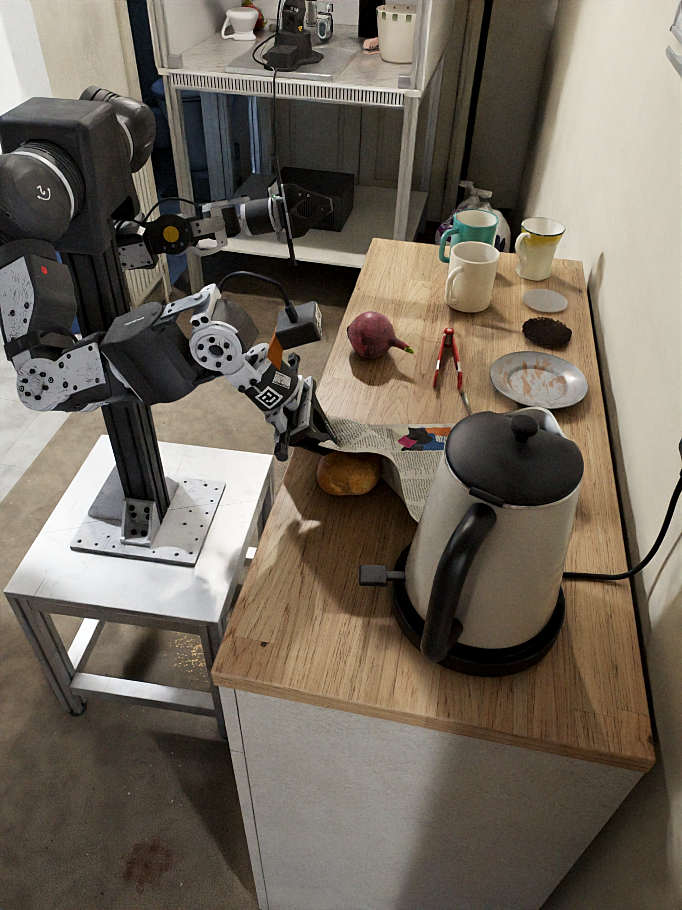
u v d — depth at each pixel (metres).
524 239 1.238
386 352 1.080
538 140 2.888
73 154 0.842
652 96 1.068
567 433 0.942
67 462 2.171
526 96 3.209
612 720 0.634
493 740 0.638
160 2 2.215
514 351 1.091
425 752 0.690
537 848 0.792
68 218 0.807
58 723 1.537
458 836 0.815
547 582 0.613
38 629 1.307
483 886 0.911
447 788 0.735
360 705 0.644
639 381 0.905
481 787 0.717
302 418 0.743
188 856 1.344
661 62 1.044
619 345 1.037
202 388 2.478
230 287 3.036
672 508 0.665
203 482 1.441
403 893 0.996
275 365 0.718
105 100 0.980
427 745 0.679
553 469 0.562
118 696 1.451
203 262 3.207
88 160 0.848
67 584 1.249
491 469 0.560
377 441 0.775
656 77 1.061
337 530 0.799
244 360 0.692
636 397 0.907
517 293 1.232
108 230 0.978
